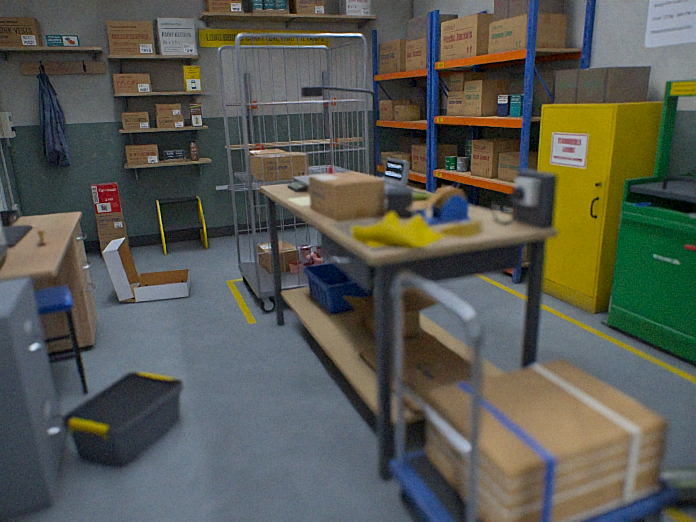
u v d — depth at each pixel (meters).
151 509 1.820
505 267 1.919
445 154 4.951
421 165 5.060
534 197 1.873
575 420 1.541
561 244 3.451
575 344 2.899
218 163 5.321
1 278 1.991
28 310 1.913
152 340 3.134
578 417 1.555
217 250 5.012
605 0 3.400
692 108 2.970
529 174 1.905
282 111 5.416
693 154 3.000
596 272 3.209
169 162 4.893
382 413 1.833
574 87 3.239
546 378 1.773
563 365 1.854
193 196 5.260
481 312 3.369
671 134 2.868
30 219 3.025
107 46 4.707
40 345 1.853
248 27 5.088
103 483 1.954
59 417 2.028
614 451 1.478
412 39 4.895
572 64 3.722
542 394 1.680
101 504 1.851
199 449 2.128
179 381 2.304
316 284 2.965
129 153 4.747
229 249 5.031
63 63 4.604
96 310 3.630
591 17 3.488
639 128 3.011
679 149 3.074
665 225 2.628
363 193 2.124
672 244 2.626
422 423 2.246
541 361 2.729
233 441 2.171
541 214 1.875
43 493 1.829
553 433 1.486
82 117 4.781
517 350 2.855
